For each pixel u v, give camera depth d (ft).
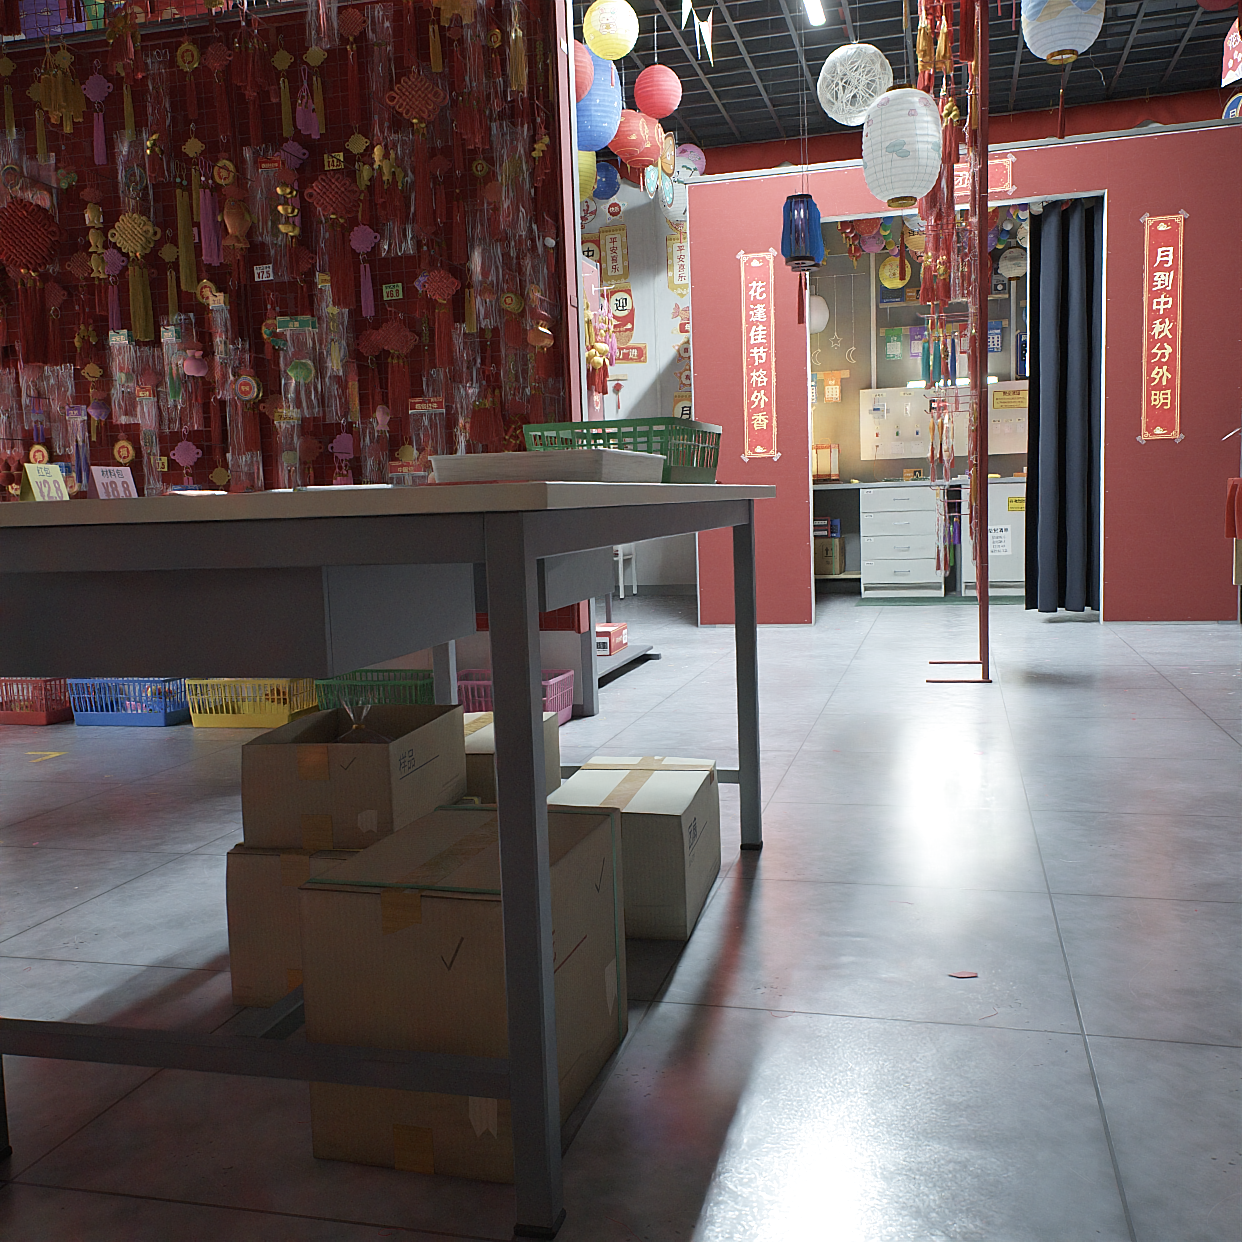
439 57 13.387
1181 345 20.326
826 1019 5.700
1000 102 27.350
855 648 19.133
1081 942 6.557
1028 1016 5.667
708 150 29.419
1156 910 7.011
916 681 15.628
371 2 13.671
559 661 13.970
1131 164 20.227
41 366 15.257
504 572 3.865
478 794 7.211
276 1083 5.266
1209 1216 4.108
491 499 3.711
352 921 4.484
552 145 13.012
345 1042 4.549
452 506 3.745
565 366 13.163
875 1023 5.641
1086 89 27.432
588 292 17.712
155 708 14.853
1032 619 22.398
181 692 14.454
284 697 13.769
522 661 3.882
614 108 20.204
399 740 5.976
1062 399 21.973
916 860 8.088
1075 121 27.363
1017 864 7.935
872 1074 5.153
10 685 15.691
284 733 6.461
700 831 7.266
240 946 6.055
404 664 14.467
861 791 9.994
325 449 14.333
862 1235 4.052
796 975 6.229
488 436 13.157
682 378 30.402
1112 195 20.347
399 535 3.961
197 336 14.669
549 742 8.270
